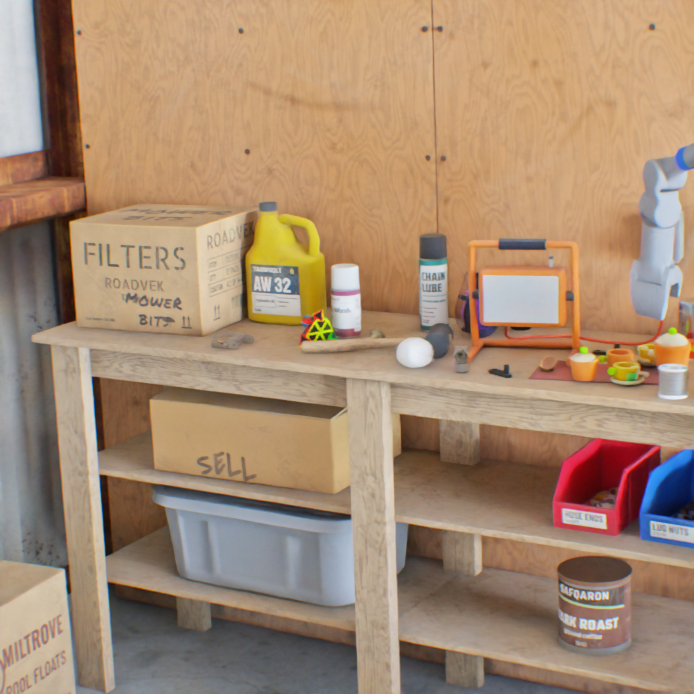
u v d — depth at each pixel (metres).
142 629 4.567
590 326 3.835
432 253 3.814
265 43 4.111
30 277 4.655
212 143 4.259
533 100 3.782
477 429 3.985
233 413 3.889
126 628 4.578
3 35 4.473
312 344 3.699
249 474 3.906
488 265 3.934
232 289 4.001
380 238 4.068
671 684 3.422
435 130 3.932
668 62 3.602
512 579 4.017
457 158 3.913
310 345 3.699
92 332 3.995
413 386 3.562
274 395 3.754
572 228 3.804
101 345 3.892
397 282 4.071
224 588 4.030
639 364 3.500
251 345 3.802
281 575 3.934
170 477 3.982
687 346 3.362
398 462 4.029
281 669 4.280
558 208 3.810
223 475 3.944
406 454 4.089
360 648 3.742
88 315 4.036
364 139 4.029
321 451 3.794
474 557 4.039
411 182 3.990
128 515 4.688
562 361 3.528
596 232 3.776
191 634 4.521
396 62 3.938
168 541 4.367
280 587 3.938
